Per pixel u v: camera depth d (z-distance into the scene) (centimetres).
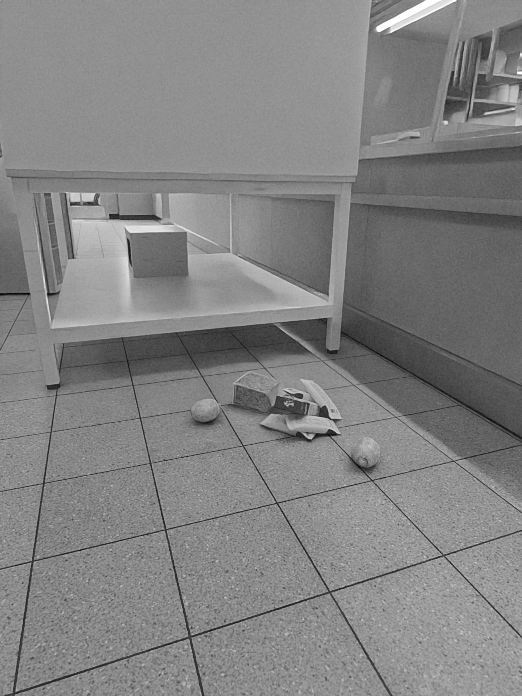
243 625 78.3
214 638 76.0
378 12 191.3
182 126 150.9
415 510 106.6
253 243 359.3
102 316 173.7
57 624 78.1
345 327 230.5
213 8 143.0
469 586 86.5
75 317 172.0
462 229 154.9
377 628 78.1
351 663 72.3
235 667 71.5
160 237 241.8
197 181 159.8
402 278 188.2
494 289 145.0
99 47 136.1
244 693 67.9
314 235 258.9
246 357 199.3
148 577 87.6
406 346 185.4
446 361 164.5
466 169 150.5
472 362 156.8
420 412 152.8
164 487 113.5
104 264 283.6
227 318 180.8
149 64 141.9
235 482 115.8
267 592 84.7
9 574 87.9
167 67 143.9
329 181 175.8
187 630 77.3
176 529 99.8
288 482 116.0
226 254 330.0
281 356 201.0
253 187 167.3
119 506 106.7
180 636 76.3
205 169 157.9
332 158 172.5
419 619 79.8
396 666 71.9
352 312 222.5
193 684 69.0
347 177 177.8
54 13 129.8
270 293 213.8
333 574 88.8
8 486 113.2
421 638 76.4
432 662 72.6
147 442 133.1
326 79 162.1
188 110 150.0
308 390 149.5
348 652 74.0
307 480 116.9
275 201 307.7
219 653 73.6
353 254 222.0
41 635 76.1
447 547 95.8
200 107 150.9
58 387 167.4
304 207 267.2
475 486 115.4
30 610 80.5
